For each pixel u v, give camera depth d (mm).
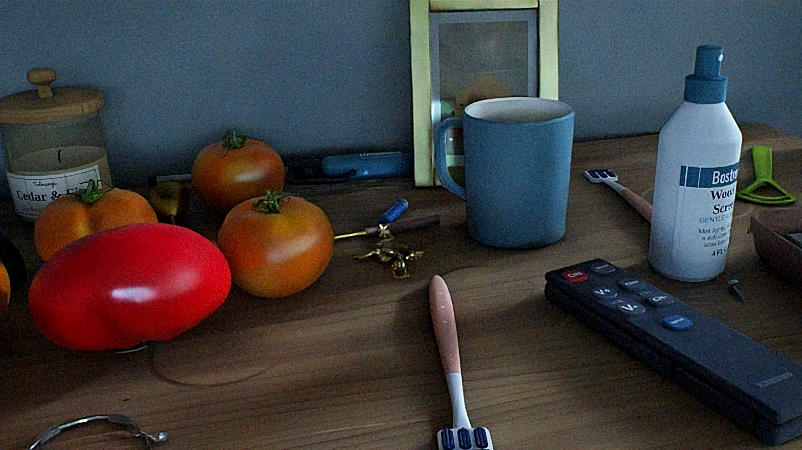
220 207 631
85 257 411
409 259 562
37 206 623
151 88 734
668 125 495
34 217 628
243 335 468
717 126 476
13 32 690
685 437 365
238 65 745
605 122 855
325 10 744
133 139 747
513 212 557
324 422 385
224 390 414
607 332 445
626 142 816
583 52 820
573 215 630
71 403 408
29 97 629
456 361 417
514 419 382
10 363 448
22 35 693
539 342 448
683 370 396
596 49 822
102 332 410
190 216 659
